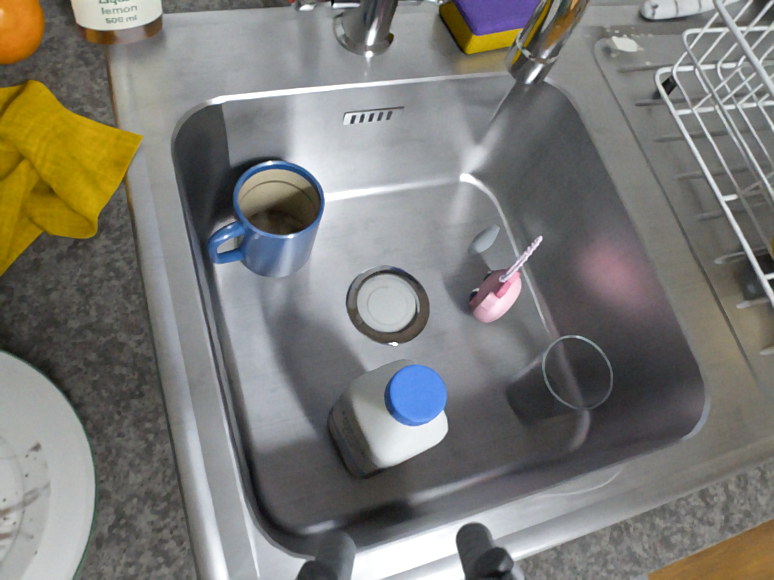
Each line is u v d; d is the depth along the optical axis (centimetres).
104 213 44.9
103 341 41.3
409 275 66.9
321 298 63.7
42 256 42.6
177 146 49.7
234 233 55.5
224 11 54.3
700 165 57.4
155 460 39.1
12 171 43.1
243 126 54.5
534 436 62.8
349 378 61.1
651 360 55.8
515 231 71.6
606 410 62.1
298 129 57.2
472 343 65.5
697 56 67.7
